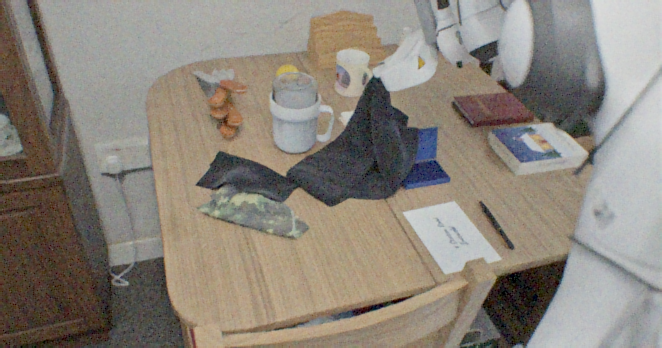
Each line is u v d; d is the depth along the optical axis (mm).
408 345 788
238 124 1155
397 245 947
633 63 370
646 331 298
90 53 1381
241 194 1004
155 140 1145
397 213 1015
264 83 1376
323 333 628
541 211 1052
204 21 1429
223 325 790
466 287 712
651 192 353
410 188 1074
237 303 823
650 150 350
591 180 409
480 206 1050
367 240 952
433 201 1051
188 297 826
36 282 1328
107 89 1454
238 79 1383
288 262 897
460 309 740
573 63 372
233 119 1153
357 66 1298
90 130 1509
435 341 801
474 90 1432
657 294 376
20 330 1412
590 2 369
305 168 1072
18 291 1326
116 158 1541
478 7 753
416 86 1425
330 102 1324
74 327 1461
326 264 900
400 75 877
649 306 365
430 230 981
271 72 1427
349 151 1143
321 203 1022
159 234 1820
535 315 1410
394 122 1028
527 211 1049
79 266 1340
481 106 1328
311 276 877
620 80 372
